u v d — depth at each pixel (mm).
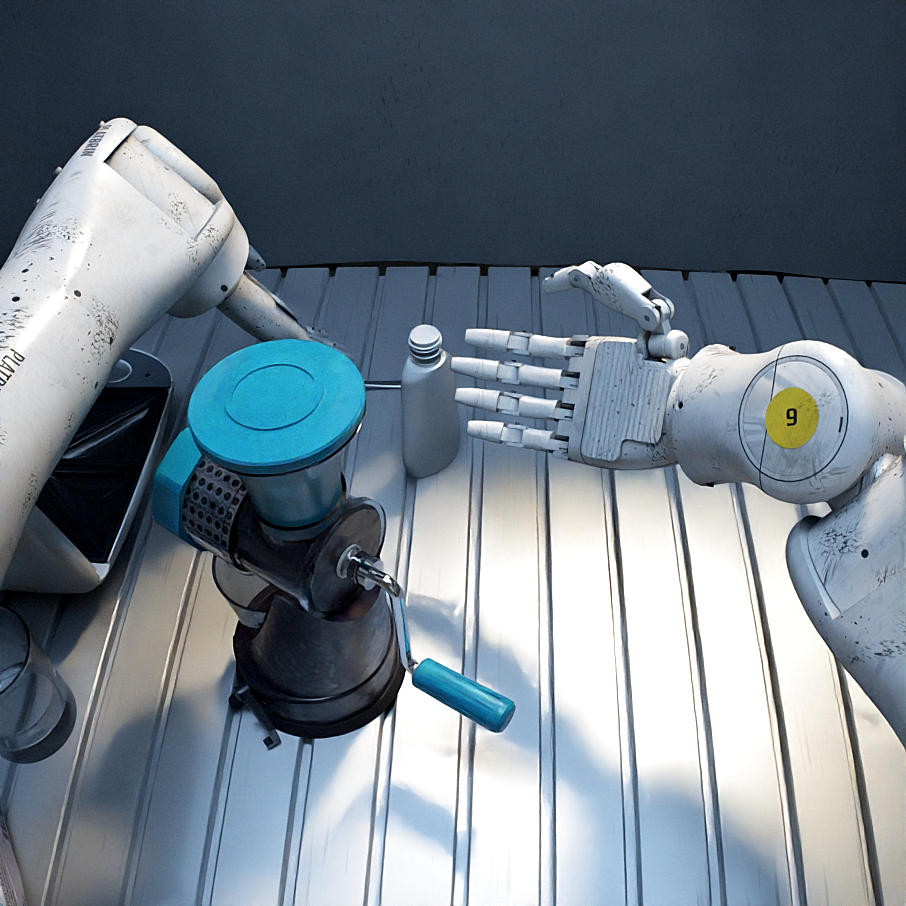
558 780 558
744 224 886
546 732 595
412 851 527
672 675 608
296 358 439
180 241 447
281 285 946
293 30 754
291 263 949
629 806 554
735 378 431
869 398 379
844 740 563
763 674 605
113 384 769
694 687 613
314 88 799
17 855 513
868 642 361
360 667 550
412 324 875
